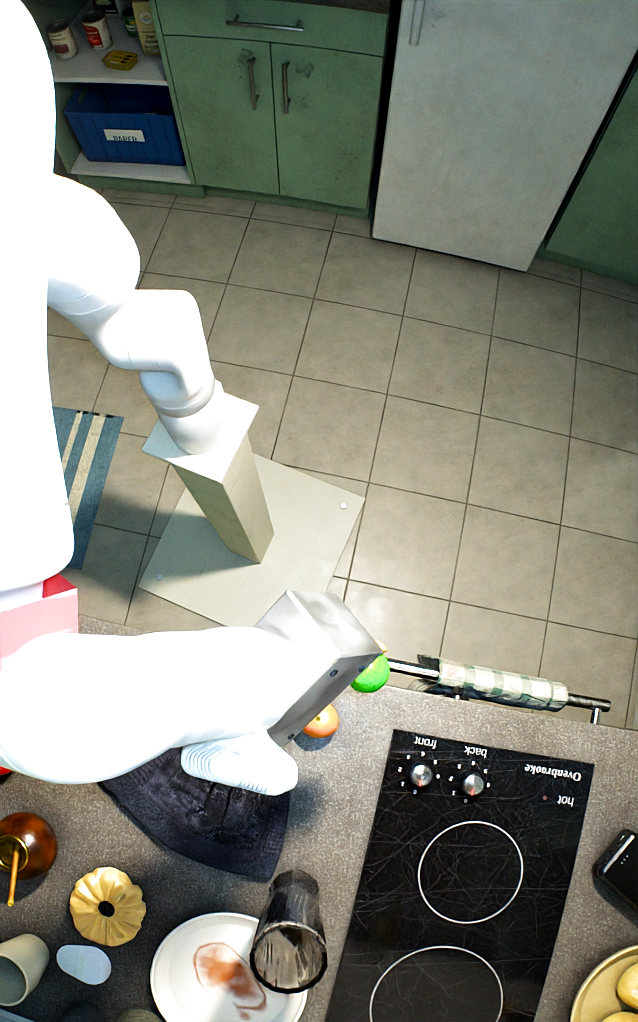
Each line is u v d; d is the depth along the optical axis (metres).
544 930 0.730
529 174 1.538
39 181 0.248
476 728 0.797
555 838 0.758
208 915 0.718
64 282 0.408
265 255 1.998
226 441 0.934
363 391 1.887
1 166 0.221
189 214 2.038
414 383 1.896
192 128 1.673
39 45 0.241
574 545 1.788
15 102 0.222
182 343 0.628
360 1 1.142
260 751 0.390
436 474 1.831
